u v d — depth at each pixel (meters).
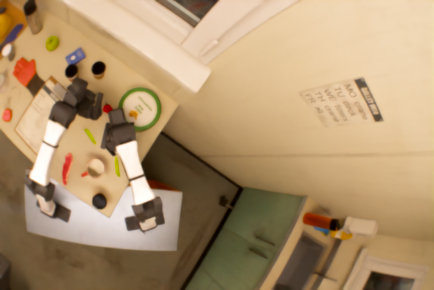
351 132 0.542
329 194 1.036
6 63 0.575
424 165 0.396
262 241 1.335
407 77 0.266
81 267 1.361
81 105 0.604
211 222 1.917
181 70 0.613
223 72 0.641
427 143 0.335
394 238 0.979
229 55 0.555
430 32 0.136
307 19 0.328
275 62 0.491
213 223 1.926
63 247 1.305
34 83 0.680
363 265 1.076
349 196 0.914
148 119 0.889
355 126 0.510
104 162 0.871
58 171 0.767
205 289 1.427
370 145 0.528
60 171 0.772
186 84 0.621
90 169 0.834
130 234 0.978
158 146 1.717
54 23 0.701
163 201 1.063
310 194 1.195
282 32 0.394
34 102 0.696
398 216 0.749
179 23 0.506
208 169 1.912
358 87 0.390
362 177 0.702
